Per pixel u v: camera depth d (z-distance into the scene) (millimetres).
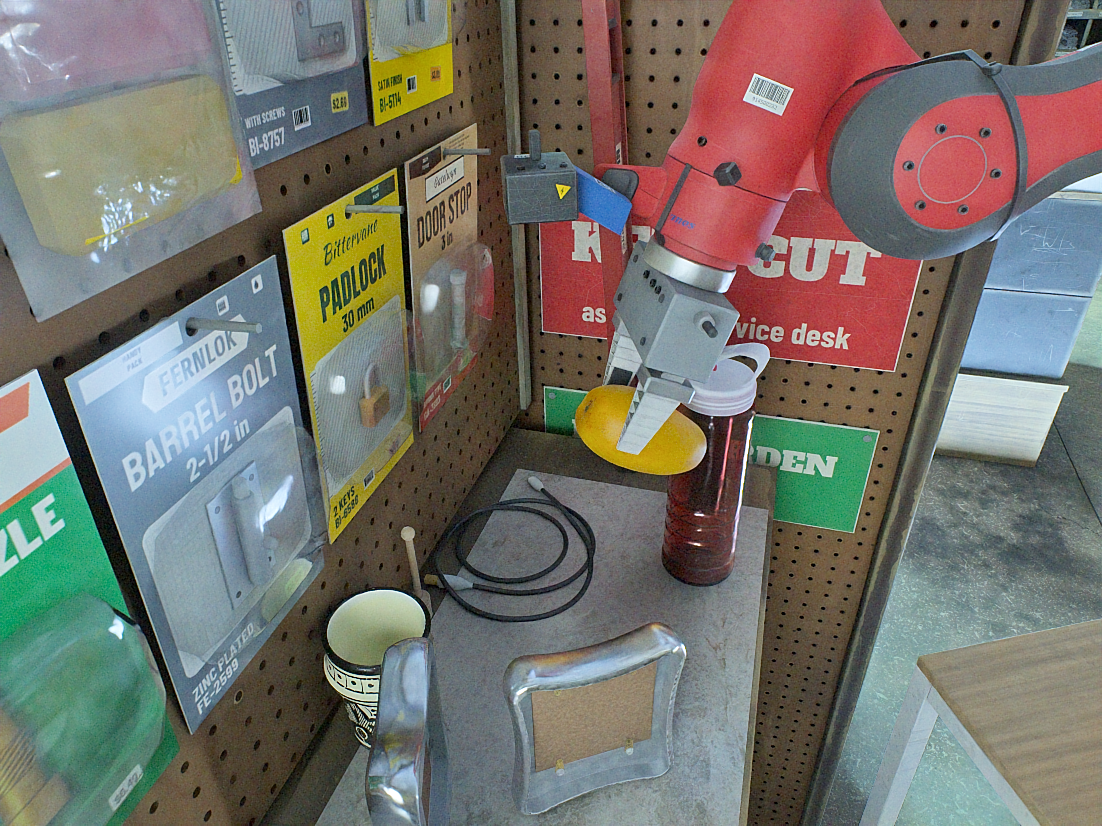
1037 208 2029
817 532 1007
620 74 723
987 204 387
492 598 741
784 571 1058
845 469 941
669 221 500
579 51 783
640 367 533
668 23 745
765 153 471
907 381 863
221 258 413
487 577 758
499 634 702
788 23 439
